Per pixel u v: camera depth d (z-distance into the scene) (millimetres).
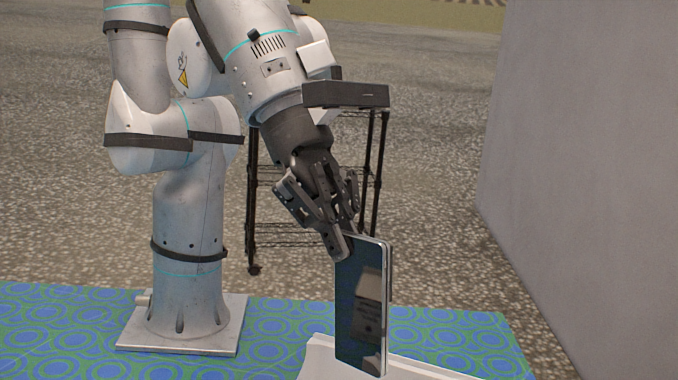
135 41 996
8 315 1201
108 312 1239
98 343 1141
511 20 3590
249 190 3044
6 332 1149
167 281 1135
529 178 3114
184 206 1085
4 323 1175
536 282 2923
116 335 1169
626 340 2089
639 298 2028
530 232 3047
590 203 2426
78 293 1297
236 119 1100
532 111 3140
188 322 1153
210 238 1128
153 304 1181
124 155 1008
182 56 796
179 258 1112
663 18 2005
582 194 2502
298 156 696
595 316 2319
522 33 3380
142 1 993
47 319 1199
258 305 1312
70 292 1298
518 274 3172
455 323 1310
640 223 2054
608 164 2303
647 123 2056
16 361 1073
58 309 1235
